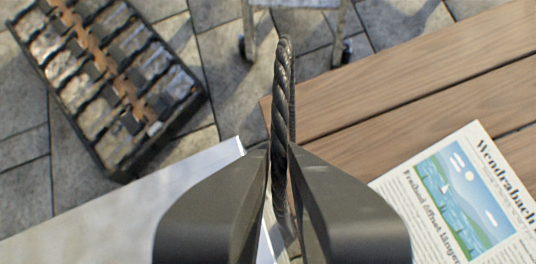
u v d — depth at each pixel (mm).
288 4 1154
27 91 1519
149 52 1342
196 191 89
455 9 1398
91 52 1350
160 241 71
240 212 80
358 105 533
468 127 495
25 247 521
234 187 93
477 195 464
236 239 76
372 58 556
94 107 1292
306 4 1145
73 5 1469
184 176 528
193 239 71
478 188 467
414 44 556
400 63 548
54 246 516
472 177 472
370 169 499
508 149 485
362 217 73
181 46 1500
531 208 451
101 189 1326
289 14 1488
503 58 530
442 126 507
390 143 508
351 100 537
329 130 526
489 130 497
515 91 511
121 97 1290
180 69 1299
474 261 439
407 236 69
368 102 533
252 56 1344
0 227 1324
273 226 992
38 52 1409
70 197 1330
